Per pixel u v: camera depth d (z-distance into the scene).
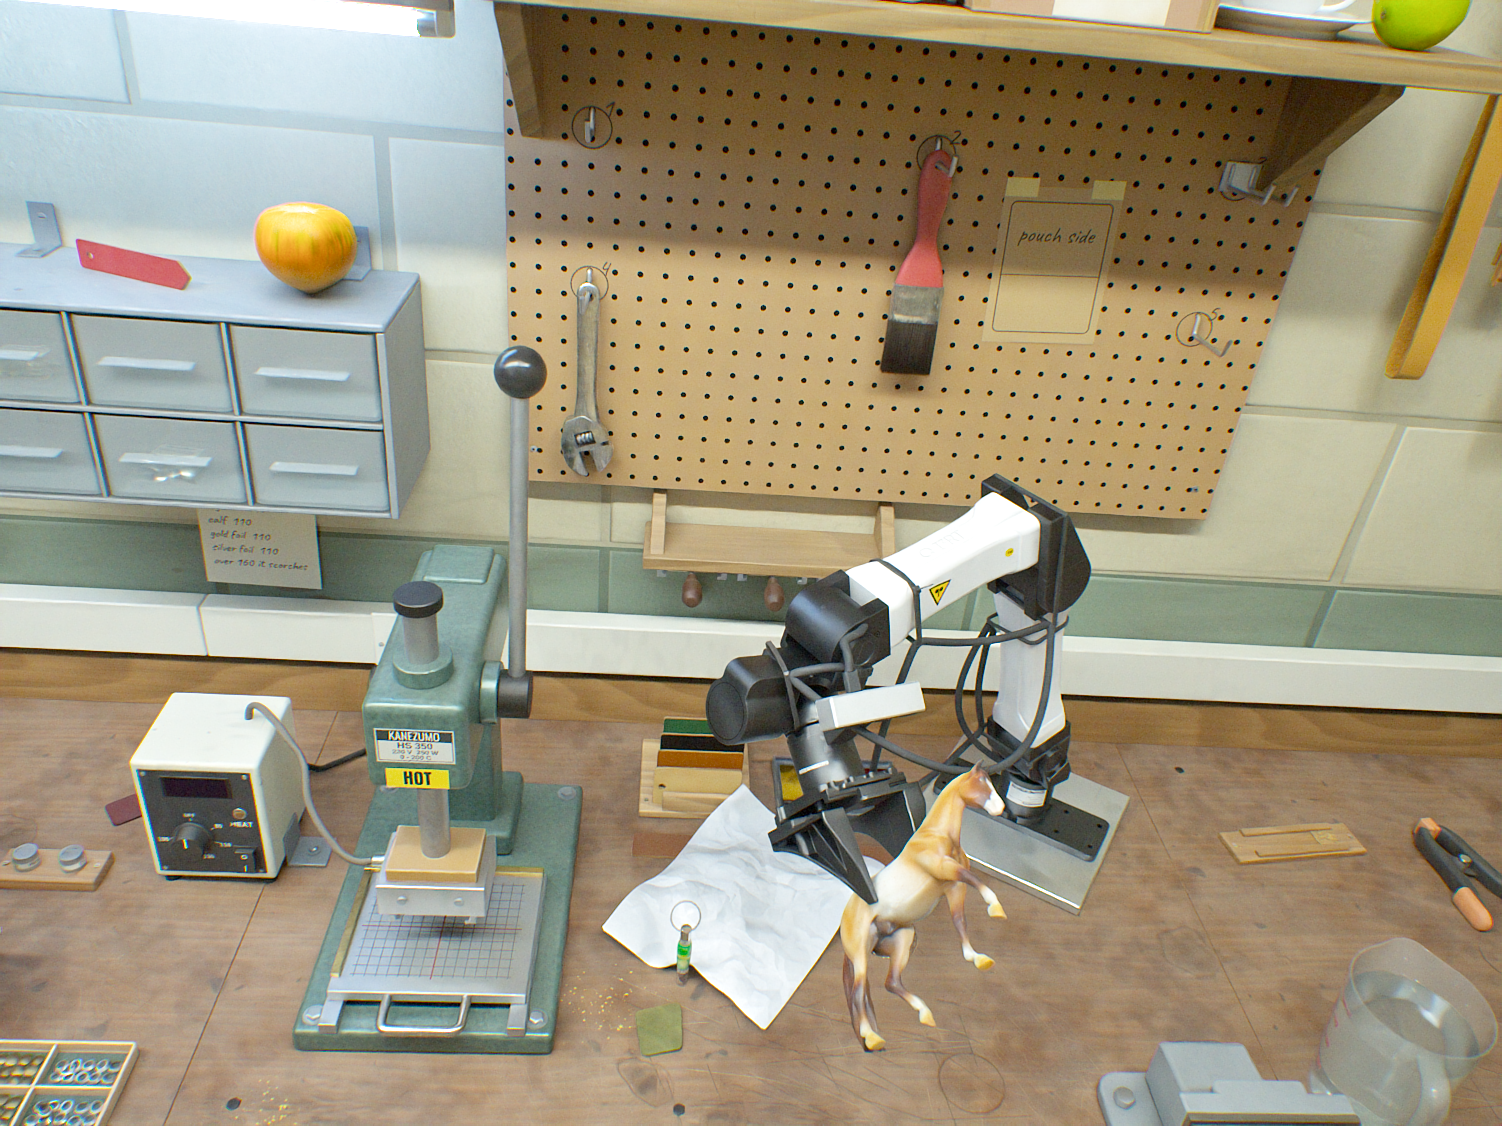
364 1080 1.002
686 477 1.270
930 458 1.271
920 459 1.271
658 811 1.307
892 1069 1.059
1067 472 1.288
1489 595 1.437
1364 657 1.451
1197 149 1.110
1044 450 1.273
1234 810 1.412
